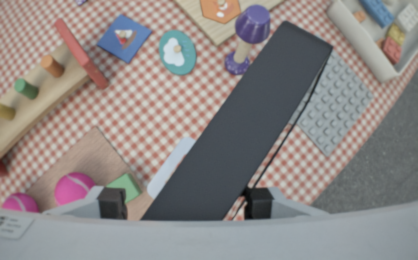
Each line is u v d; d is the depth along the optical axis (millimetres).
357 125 500
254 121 112
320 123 485
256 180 148
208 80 488
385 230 73
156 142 467
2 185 433
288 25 122
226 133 112
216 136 112
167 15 498
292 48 118
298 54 117
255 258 66
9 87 458
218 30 489
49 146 451
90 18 487
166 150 467
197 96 483
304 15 522
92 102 467
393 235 70
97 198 116
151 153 464
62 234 71
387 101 514
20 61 466
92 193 120
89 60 358
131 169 458
